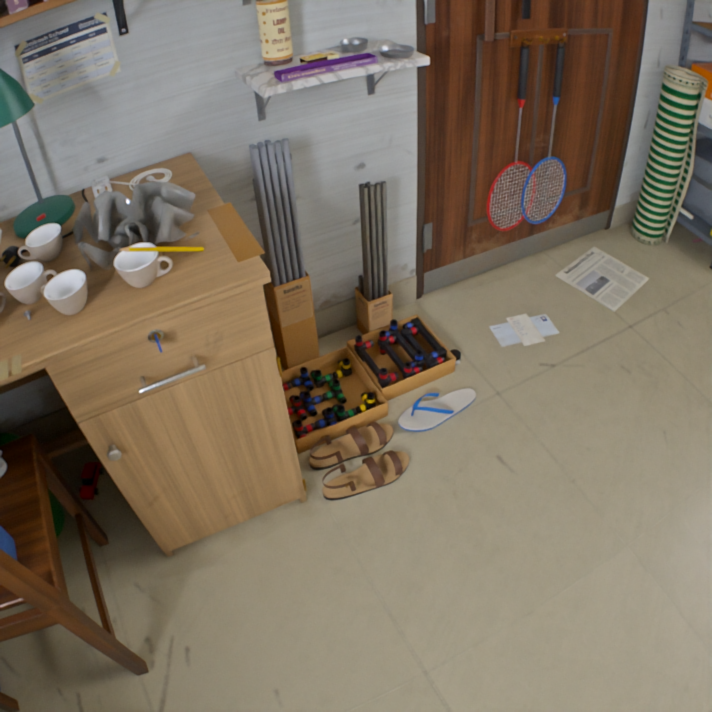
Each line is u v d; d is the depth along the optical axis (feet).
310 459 4.998
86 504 4.829
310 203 5.072
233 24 3.700
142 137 3.968
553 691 3.461
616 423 5.121
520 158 5.838
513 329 6.097
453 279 6.593
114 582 4.281
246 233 3.266
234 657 3.836
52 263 3.243
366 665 3.761
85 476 4.877
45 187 3.825
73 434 4.951
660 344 5.806
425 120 5.016
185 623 4.035
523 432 5.149
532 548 4.325
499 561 4.277
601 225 7.271
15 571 2.316
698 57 5.988
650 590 3.908
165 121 3.973
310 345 5.610
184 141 4.154
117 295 2.952
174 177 3.874
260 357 3.427
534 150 5.850
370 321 5.869
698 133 7.018
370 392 5.349
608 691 3.383
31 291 2.866
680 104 5.608
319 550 4.466
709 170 6.434
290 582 4.276
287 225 4.646
